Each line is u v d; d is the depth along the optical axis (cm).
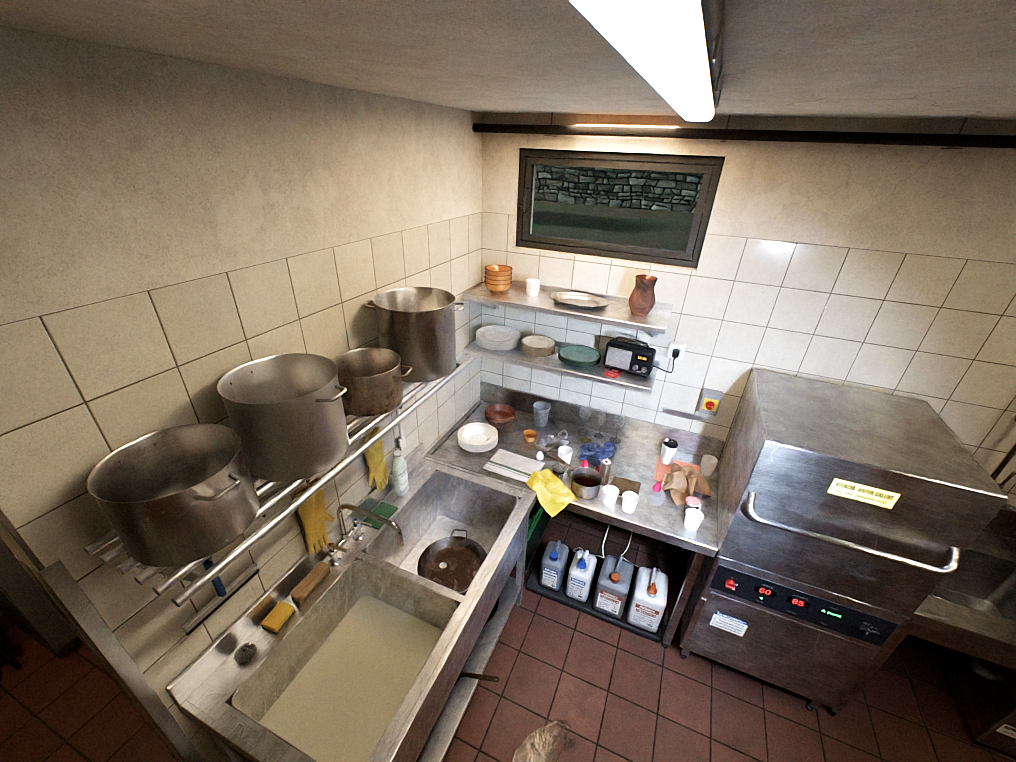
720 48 59.9
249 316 127.6
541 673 231.4
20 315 83.4
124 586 112.5
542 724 210.9
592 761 198.9
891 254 182.4
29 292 83.8
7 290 81.0
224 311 120.4
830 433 169.1
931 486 147.1
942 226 172.3
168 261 104.7
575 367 239.4
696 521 202.7
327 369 131.4
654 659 239.9
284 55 89.1
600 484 222.9
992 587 206.1
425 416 239.2
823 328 204.4
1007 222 164.6
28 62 77.0
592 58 79.6
